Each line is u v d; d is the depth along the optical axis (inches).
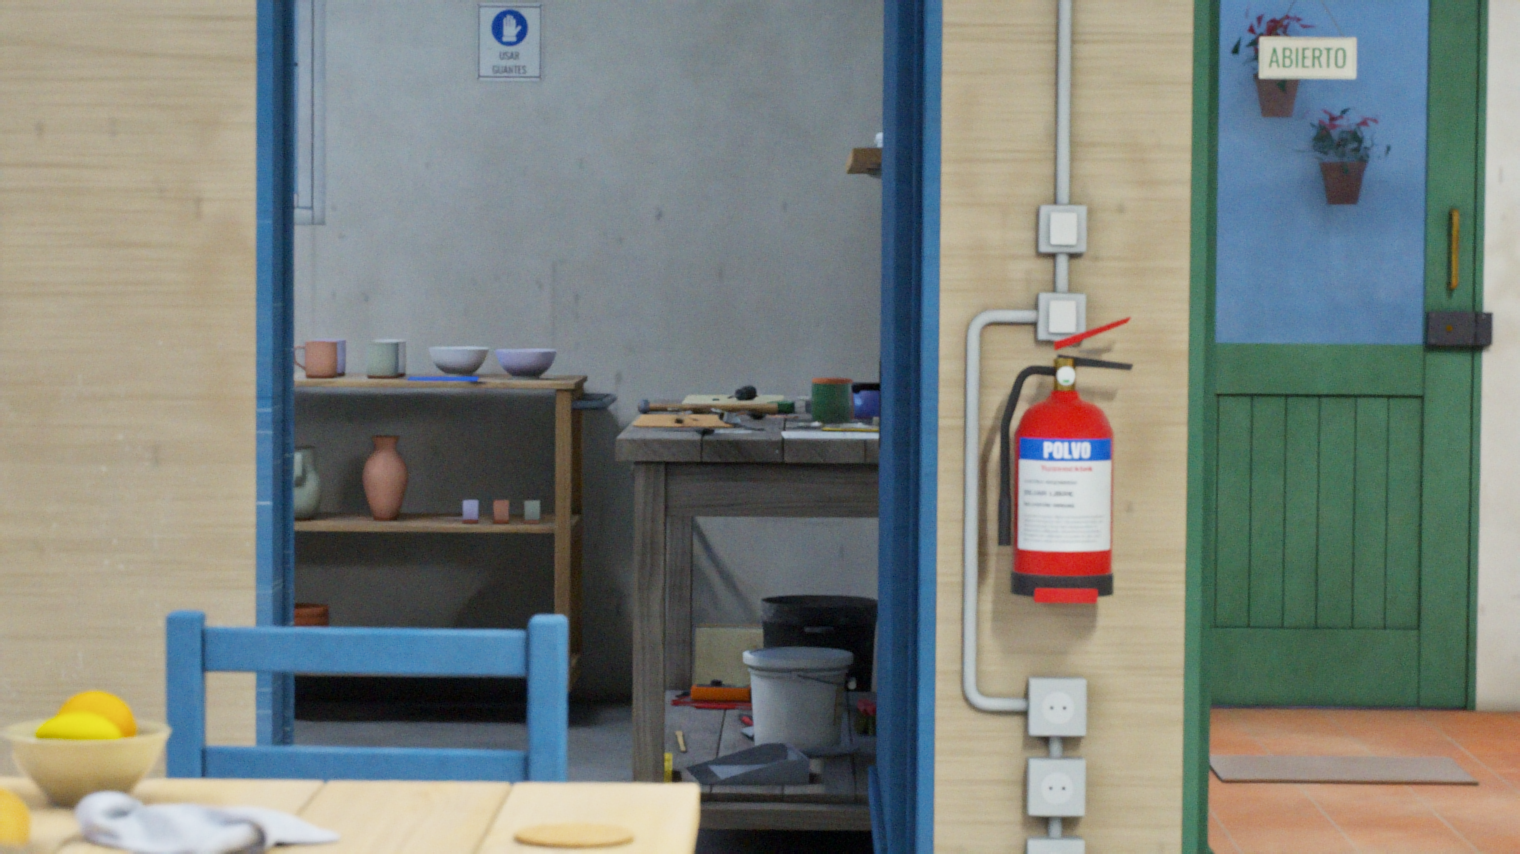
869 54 380.97
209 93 209.07
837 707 296.51
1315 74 379.94
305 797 126.82
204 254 209.53
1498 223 381.12
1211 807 315.87
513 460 383.66
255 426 210.02
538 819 122.37
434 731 361.12
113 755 122.69
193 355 209.87
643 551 272.78
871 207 381.81
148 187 209.39
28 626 210.82
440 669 139.92
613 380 383.09
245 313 209.69
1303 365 382.22
